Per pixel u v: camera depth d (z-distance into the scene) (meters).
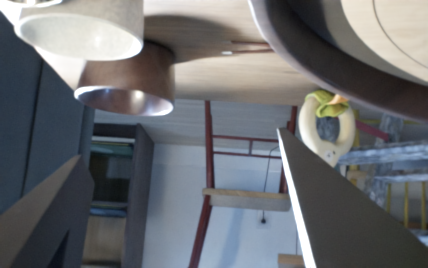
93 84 0.700
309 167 0.148
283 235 4.419
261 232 4.435
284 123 3.894
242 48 0.712
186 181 4.553
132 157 4.413
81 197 0.170
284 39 0.567
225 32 0.676
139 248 4.341
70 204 0.164
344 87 0.667
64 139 2.612
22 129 2.201
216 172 4.550
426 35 0.571
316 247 0.123
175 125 4.137
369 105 0.700
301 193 0.140
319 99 0.795
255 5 0.502
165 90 0.714
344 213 0.130
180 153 4.586
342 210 0.131
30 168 2.286
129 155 4.364
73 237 0.164
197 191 4.532
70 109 2.651
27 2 0.520
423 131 3.806
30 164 2.283
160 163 4.583
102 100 0.773
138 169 4.190
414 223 4.011
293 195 0.151
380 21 0.554
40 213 0.150
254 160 4.533
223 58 0.745
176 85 0.846
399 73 0.714
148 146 4.430
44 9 0.533
